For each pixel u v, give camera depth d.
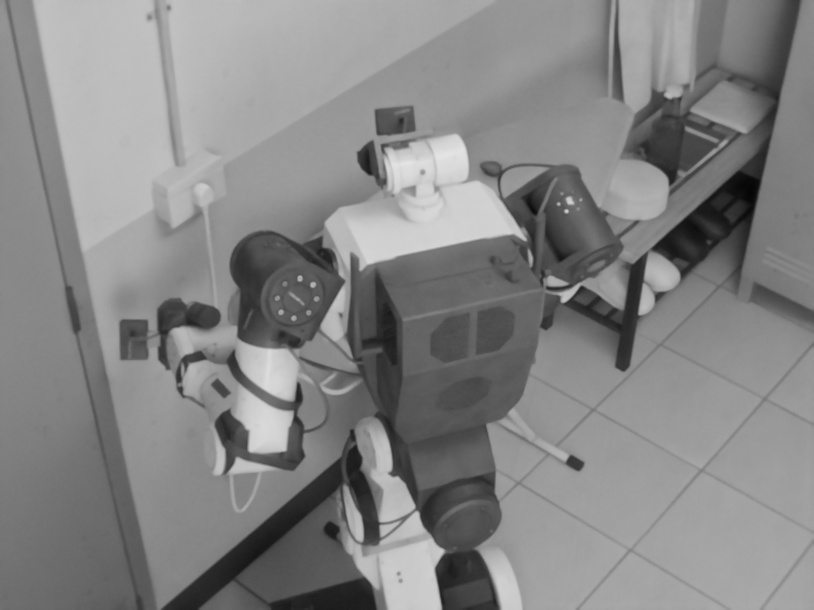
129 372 2.410
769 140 3.670
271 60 2.329
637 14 3.228
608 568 3.111
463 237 1.822
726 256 3.978
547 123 2.884
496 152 2.797
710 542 3.177
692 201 3.416
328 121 2.548
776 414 3.499
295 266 1.727
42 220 2.002
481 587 2.812
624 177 3.348
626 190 3.315
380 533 2.389
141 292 2.336
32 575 2.377
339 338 2.289
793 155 3.413
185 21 2.113
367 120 2.651
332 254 1.824
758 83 3.910
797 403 3.531
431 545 2.506
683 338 3.704
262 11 2.250
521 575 3.089
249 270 1.776
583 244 1.874
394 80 2.662
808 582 3.097
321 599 2.761
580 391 3.538
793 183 3.461
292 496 3.105
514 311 1.757
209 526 2.872
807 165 3.402
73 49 1.951
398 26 2.587
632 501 3.264
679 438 3.424
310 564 3.092
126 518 2.530
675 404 3.514
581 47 3.233
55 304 2.109
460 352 1.772
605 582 3.081
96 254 2.197
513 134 2.848
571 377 3.576
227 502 2.886
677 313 3.780
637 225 3.334
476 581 2.809
